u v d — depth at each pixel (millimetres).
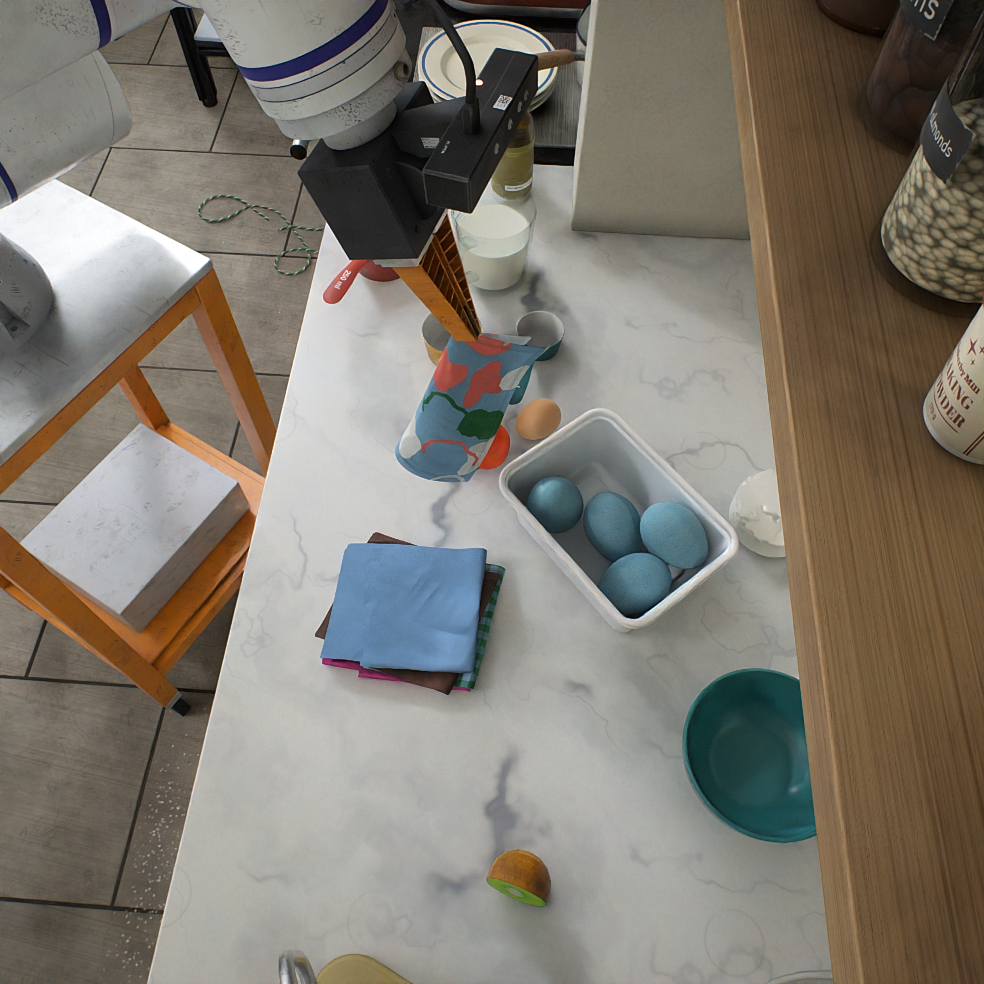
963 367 374
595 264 1130
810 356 435
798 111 531
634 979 721
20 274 1071
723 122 997
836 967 318
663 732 824
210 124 2655
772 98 537
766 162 508
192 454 1674
